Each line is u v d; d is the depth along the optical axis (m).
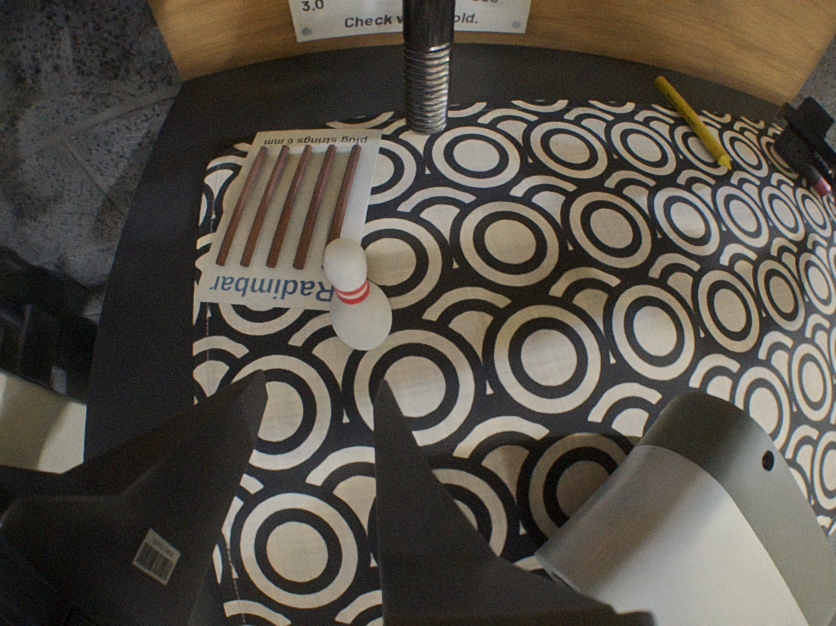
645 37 0.263
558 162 0.228
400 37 0.280
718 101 0.279
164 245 0.213
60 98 0.260
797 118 0.161
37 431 0.433
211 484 0.079
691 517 0.099
